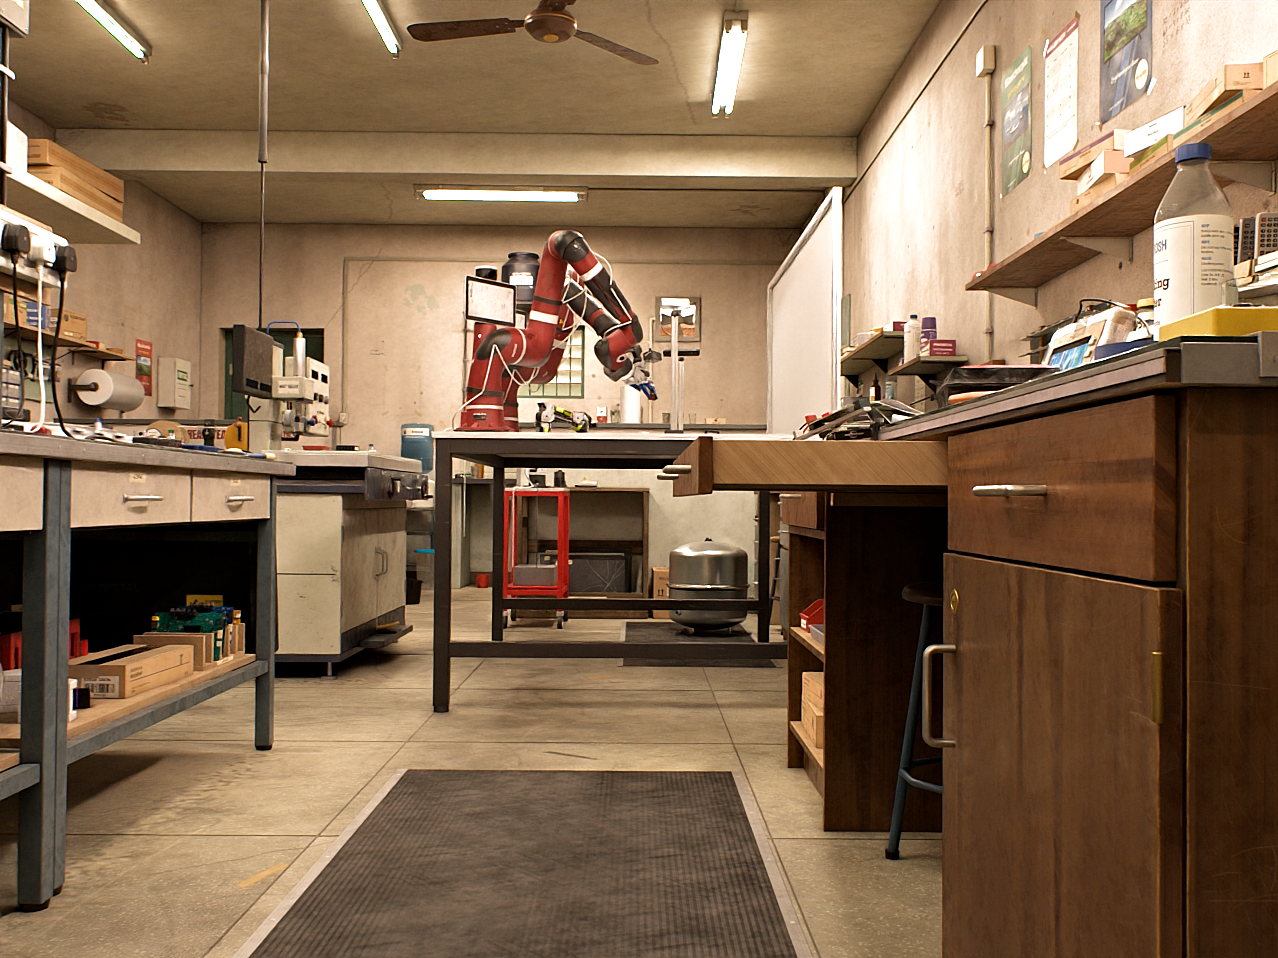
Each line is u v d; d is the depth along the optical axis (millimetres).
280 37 5610
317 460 4405
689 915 1905
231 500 2807
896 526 2413
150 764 2955
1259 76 2188
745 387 9405
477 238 9408
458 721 3560
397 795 2661
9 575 3181
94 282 7545
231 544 3176
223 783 2765
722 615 5813
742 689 4211
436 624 3710
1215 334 840
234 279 9387
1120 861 894
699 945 1775
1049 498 1059
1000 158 4272
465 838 2328
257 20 5412
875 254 6498
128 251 8045
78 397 7341
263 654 3132
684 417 9397
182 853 2220
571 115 6712
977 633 1271
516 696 4021
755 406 9403
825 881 2086
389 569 5190
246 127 6978
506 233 9411
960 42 4816
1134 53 3121
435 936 1803
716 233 9424
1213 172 2433
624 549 6999
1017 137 4078
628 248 9416
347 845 2272
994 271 3610
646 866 2159
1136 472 876
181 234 8978
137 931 1819
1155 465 848
